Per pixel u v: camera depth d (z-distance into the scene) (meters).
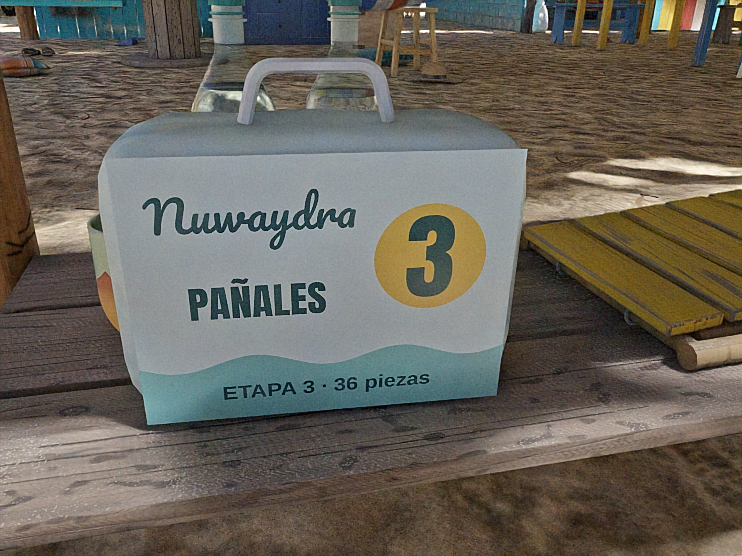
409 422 0.469
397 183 0.402
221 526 0.749
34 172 2.122
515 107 3.441
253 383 0.448
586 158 2.407
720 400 0.500
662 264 0.641
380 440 0.450
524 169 0.412
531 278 0.705
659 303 0.572
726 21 7.802
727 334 0.564
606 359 0.553
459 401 0.493
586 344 0.576
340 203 0.402
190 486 0.406
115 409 0.477
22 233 0.720
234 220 0.395
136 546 0.723
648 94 3.931
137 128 0.425
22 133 2.662
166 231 0.391
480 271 0.439
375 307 0.438
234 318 0.424
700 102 3.672
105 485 0.405
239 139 0.389
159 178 0.377
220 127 0.413
